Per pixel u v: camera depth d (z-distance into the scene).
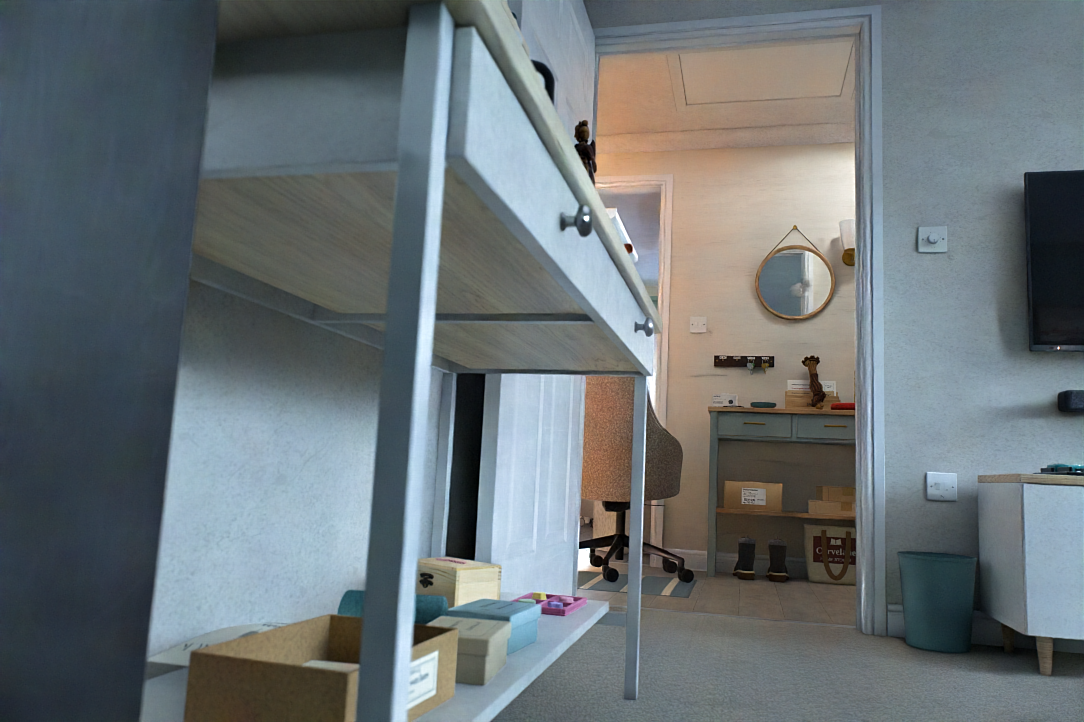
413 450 0.520
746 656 2.116
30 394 0.367
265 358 1.230
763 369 4.164
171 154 0.454
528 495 2.155
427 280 0.538
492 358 1.622
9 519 0.357
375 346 1.483
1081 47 2.644
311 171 0.607
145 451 0.438
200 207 0.735
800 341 4.172
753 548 3.813
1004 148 2.655
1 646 0.354
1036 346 2.481
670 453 3.597
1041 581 2.045
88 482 0.400
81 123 0.392
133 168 0.426
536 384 2.219
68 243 0.386
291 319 1.299
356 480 1.525
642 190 4.536
